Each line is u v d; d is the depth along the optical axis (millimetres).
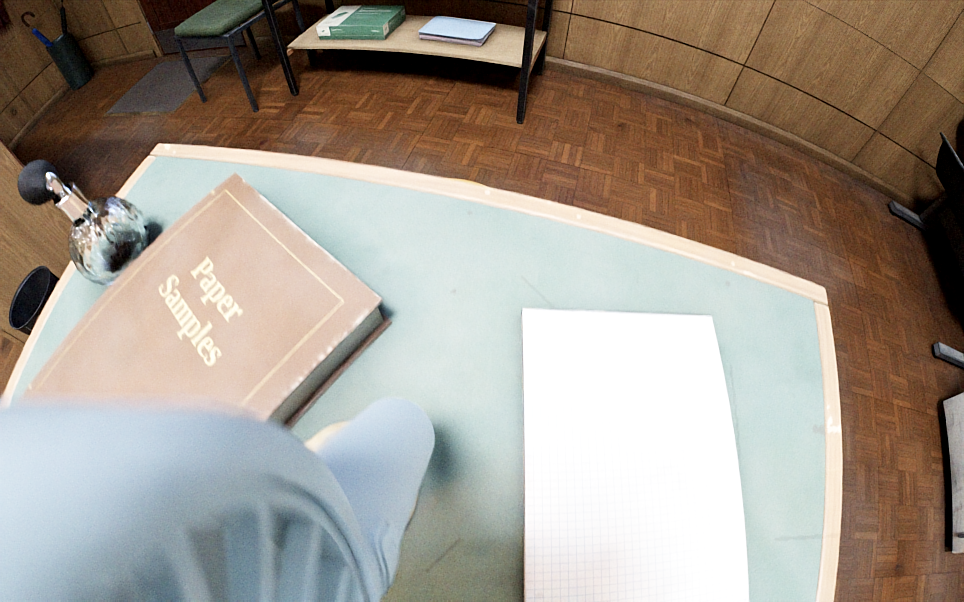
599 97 1671
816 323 307
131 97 1681
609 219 336
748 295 313
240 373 223
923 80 1050
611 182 1414
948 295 1361
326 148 1427
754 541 225
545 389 258
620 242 326
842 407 1071
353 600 50
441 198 336
